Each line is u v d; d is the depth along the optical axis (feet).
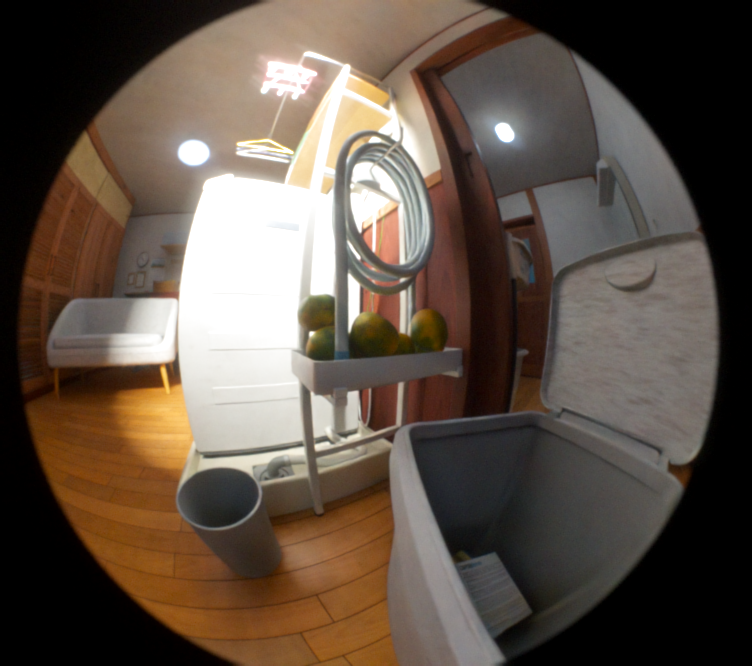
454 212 1.338
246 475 0.918
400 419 1.718
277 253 1.742
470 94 1.877
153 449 1.307
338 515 1.285
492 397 1.315
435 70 1.087
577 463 0.360
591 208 2.847
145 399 2.479
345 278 0.857
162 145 1.731
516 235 6.163
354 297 2.267
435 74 1.061
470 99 2.046
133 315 3.211
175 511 0.705
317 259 1.987
